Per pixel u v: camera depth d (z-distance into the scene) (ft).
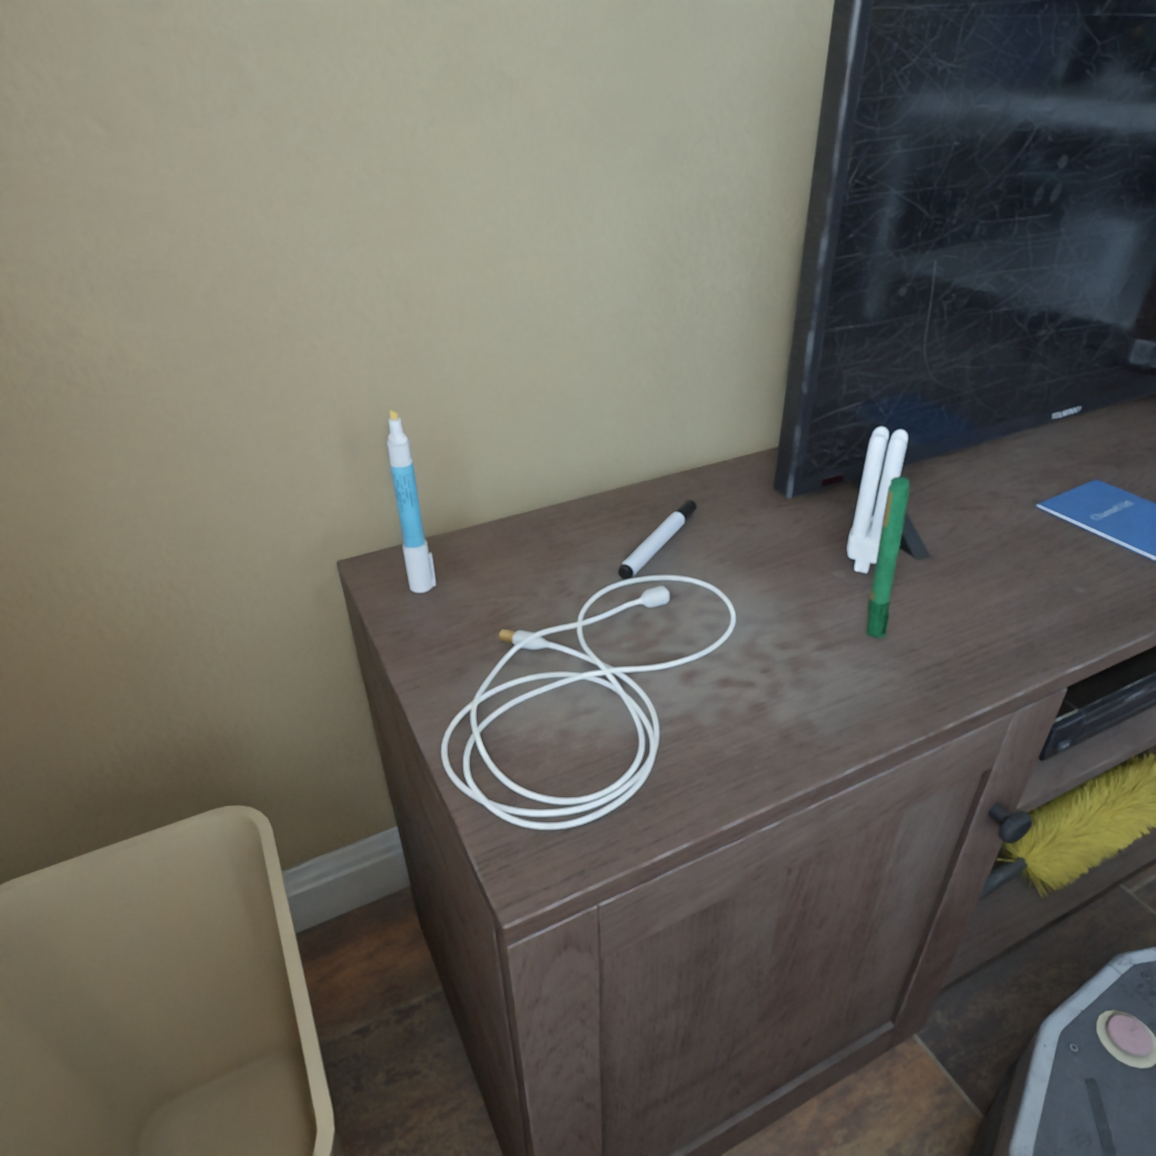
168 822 2.985
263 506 2.547
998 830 2.295
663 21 2.357
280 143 2.085
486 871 1.547
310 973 3.363
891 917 2.323
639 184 2.571
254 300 2.241
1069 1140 2.084
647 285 2.763
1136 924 3.455
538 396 2.789
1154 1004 2.365
